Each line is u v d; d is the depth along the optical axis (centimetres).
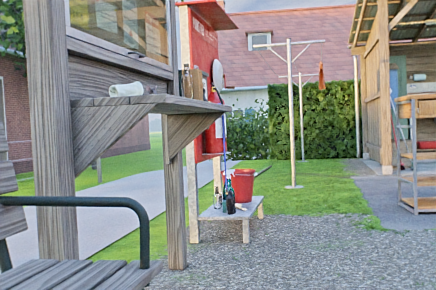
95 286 104.0
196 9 332.5
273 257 283.5
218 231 360.7
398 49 959.0
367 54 911.9
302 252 291.7
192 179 324.9
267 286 233.0
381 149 743.9
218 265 272.0
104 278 108.5
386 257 273.4
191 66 320.9
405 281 231.6
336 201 473.6
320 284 232.6
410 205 434.1
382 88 682.4
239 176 368.9
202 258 288.1
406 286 224.6
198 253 299.9
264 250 300.2
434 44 945.9
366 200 471.8
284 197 514.2
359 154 998.9
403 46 956.9
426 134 953.8
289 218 398.6
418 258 268.7
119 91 156.1
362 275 243.4
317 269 256.6
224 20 370.6
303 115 1039.2
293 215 410.9
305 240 321.3
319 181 641.0
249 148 1237.8
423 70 948.6
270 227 366.8
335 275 245.2
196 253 300.2
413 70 952.0
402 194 499.5
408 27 905.1
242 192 371.5
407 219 374.2
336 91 1017.3
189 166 324.8
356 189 550.8
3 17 1378.5
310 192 540.8
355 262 266.3
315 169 808.8
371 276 241.2
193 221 326.4
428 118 951.6
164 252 306.0
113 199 113.1
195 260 284.4
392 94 763.0
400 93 903.8
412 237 316.8
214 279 247.3
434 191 510.4
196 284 240.6
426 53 945.9
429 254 275.2
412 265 256.3
